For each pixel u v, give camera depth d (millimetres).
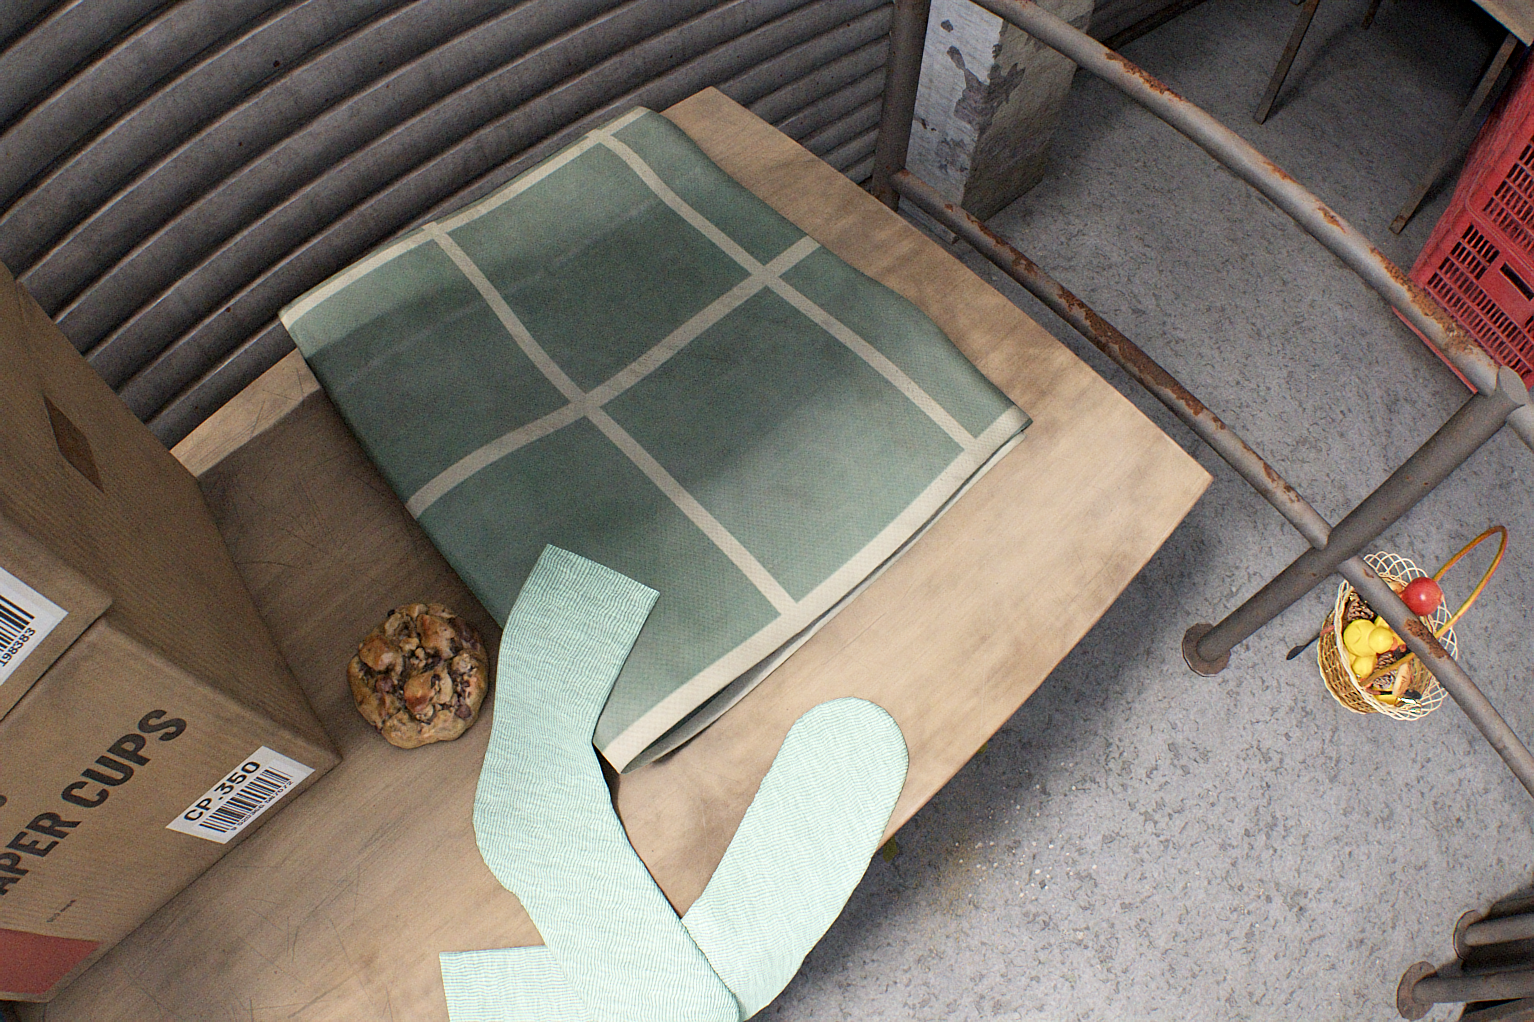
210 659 415
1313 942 1144
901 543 607
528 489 602
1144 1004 1123
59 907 384
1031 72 1458
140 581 377
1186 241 1811
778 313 701
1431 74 2334
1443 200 1979
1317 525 1008
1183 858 1228
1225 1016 1102
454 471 602
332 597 597
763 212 751
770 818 532
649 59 1136
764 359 681
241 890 496
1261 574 1448
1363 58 2306
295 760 496
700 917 498
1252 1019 1094
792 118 1475
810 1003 1146
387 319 665
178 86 674
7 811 306
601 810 532
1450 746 1281
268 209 879
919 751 555
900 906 1212
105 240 717
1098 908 1199
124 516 407
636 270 723
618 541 590
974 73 1397
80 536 308
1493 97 2340
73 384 428
